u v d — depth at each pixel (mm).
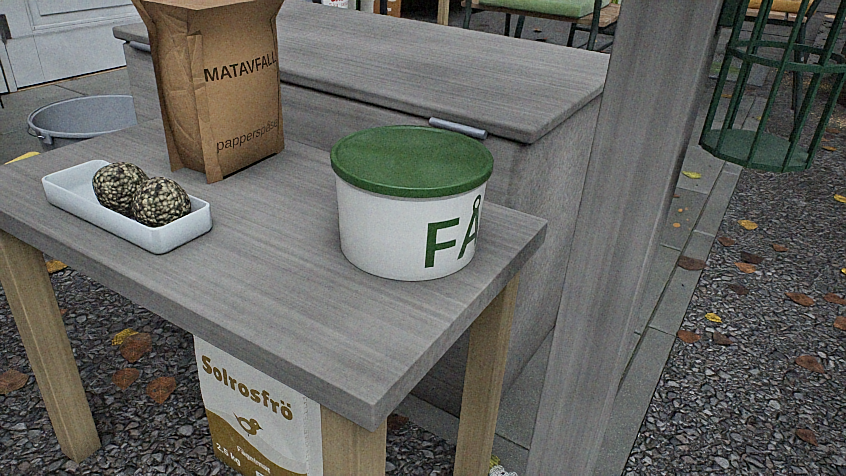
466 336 918
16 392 1005
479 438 815
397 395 456
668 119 413
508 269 602
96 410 980
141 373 1058
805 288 1408
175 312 522
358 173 525
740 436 1003
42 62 2392
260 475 846
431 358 493
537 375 1108
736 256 1520
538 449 608
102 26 2553
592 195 466
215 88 668
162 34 658
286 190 709
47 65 2411
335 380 442
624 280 480
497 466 921
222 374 783
